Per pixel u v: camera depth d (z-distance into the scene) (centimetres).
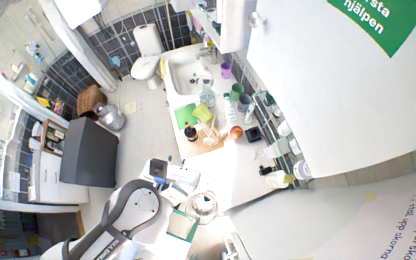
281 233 22.7
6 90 39.1
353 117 11.2
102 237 14.5
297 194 43.8
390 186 9.3
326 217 18.3
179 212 120.5
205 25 63.4
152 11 135.6
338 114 13.6
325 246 11.1
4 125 41.8
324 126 16.8
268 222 32.0
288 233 21.2
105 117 143.5
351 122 11.6
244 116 74.8
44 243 88.5
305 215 24.8
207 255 111.2
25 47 59.6
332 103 14.2
